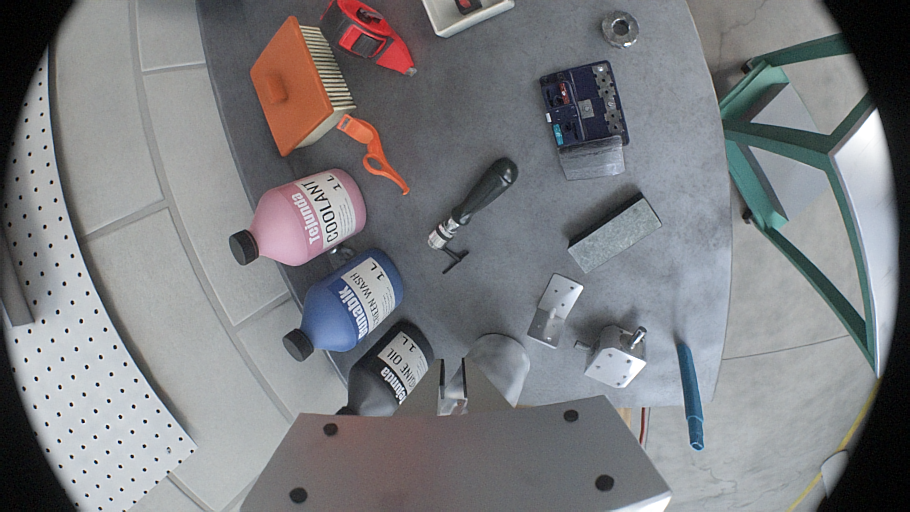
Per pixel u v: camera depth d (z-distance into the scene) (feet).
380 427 0.356
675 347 1.056
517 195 1.133
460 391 1.157
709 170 0.764
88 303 0.673
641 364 1.011
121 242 0.874
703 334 0.973
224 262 1.322
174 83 1.070
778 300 2.772
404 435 0.341
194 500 0.868
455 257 1.353
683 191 0.838
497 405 0.478
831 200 1.923
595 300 1.157
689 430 0.701
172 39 1.007
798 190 1.631
